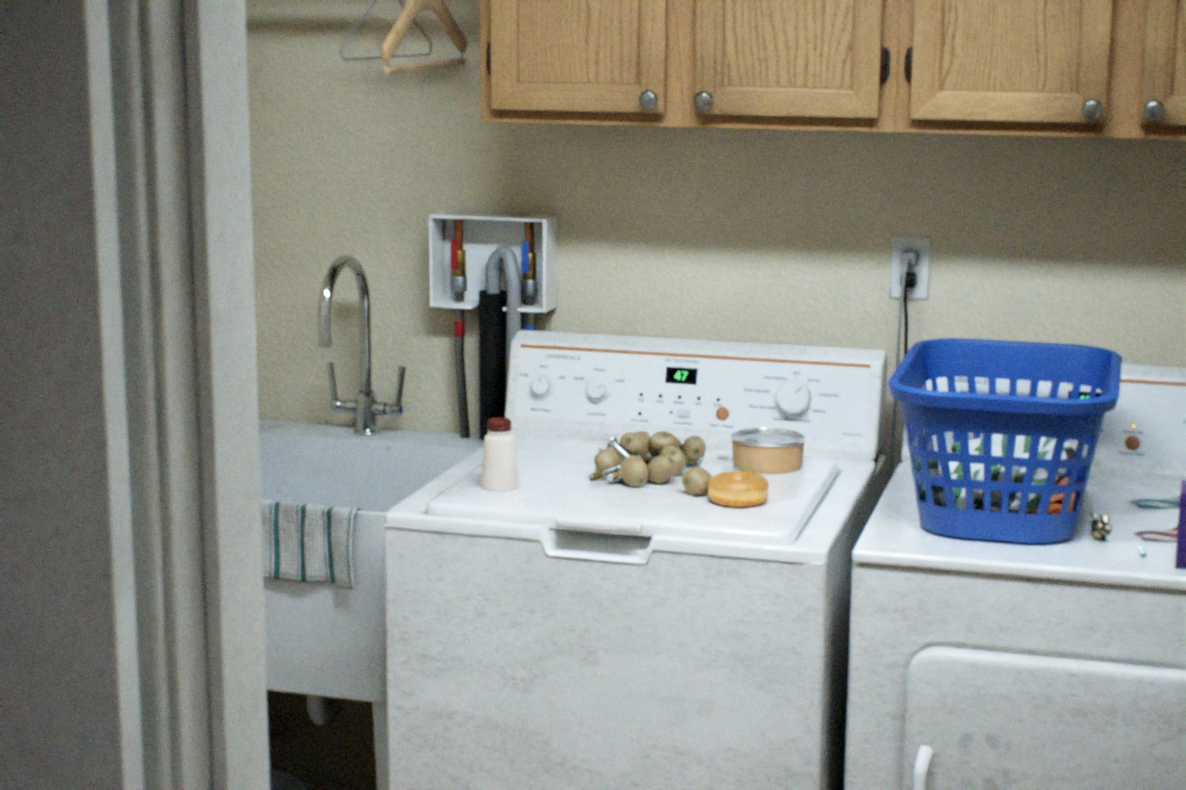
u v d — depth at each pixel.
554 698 2.892
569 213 3.552
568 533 2.890
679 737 2.848
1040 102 2.964
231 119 1.195
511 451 2.975
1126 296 3.304
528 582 2.865
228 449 1.194
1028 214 3.322
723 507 2.889
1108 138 3.260
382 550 3.130
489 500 2.924
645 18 3.109
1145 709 2.635
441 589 2.907
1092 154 3.273
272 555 3.177
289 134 3.676
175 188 1.131
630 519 2.833
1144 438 3.150
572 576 2.843
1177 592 2.623
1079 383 3.057
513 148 3.557
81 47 1.015
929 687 2.716
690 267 3.509
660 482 3.015
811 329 3.469
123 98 1.088
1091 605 2.657
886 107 3.052
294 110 3.663
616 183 3.516
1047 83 2.965
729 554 2.766
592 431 3.391
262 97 3.676
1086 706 2.657
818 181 3.412
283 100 3.665
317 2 3.606
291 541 3.169
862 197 3.396
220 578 1.195
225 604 1.204
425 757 2.973
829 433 3.288
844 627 2.971
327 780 3.940
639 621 2.828
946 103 3.004
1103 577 2.639
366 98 3.618
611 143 3.503
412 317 3.681
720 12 3.076
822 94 3.057
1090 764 2.672
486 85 3.229
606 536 2.874
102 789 1.105
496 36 3.184
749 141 3.432
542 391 3.411
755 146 3.431
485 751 2.942
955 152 3.336
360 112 3.627
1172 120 2.916
